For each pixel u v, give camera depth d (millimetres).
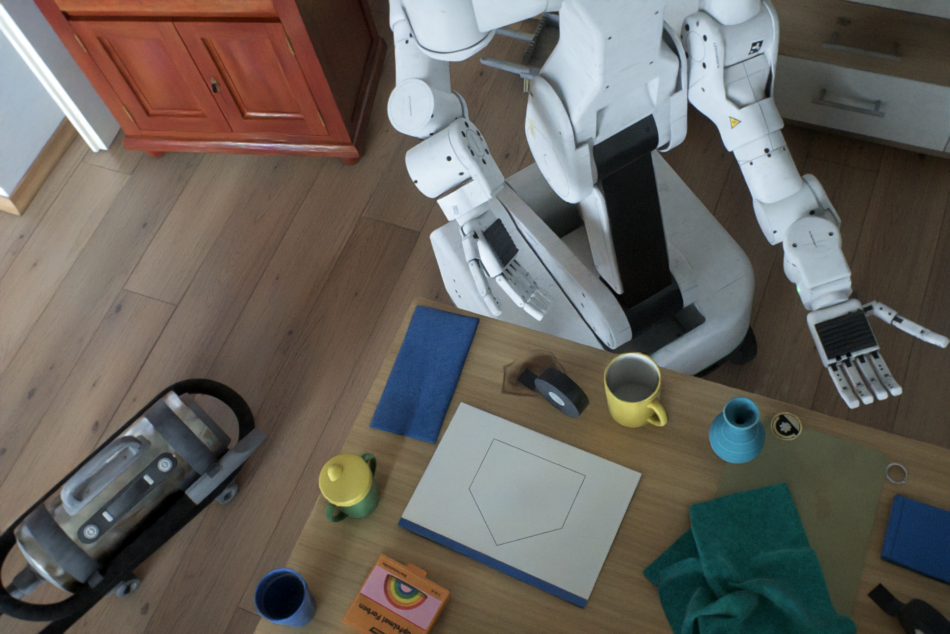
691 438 1521
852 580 1393
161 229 2789
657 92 1556
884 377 1460
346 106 2663
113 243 2788
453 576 1471
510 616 1434
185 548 2348
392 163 2791
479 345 1641
